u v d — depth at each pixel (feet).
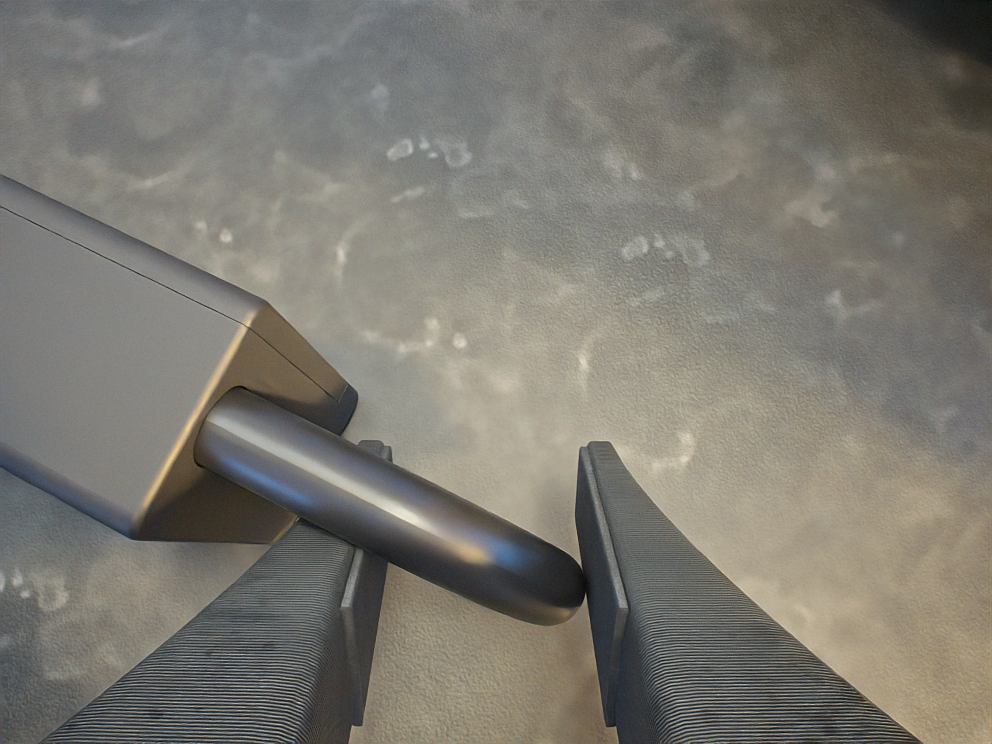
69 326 0.279
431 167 0.506
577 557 0.437
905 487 0.446
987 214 0.493
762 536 0.439
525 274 0.484
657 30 0.534
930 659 0.420
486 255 0.488
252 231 0.494
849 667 0.419
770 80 0.522
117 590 0.434
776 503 0.444
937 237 0.489
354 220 0.496
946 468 0.448
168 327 0.278
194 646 0.233
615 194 0.499
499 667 0.421
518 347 0.471
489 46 0.531
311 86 0.524
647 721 0.223
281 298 0.482
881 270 0.483
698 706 0.212
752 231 0.491
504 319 0.476
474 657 0.423
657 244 0.489
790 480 0.448
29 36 0.539
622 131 0.512
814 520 0.441
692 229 0.492
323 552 0.279
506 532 0.282
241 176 0.505
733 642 0.236
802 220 0.493
